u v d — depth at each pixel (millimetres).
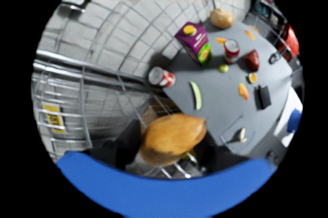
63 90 193
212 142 52
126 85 406
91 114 397
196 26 228
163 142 62
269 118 192
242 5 511
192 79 426
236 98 310
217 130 330
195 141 58
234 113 305
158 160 66
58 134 190
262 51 238
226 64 348
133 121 82
